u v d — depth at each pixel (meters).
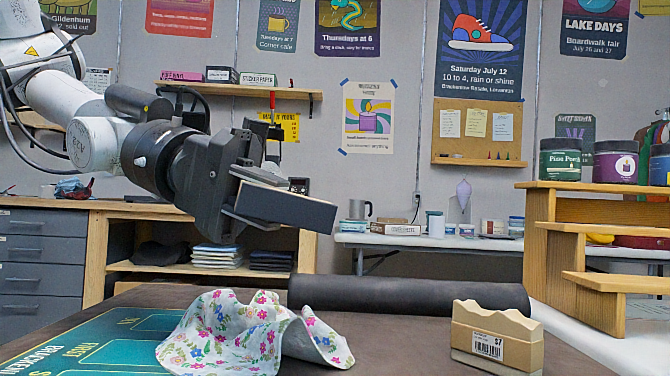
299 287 0.656
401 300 0.654
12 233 2.426
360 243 2.367
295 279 0.665
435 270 3.114
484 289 0.667
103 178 3.108
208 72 2.915
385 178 3.127
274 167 2.696
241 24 3.145
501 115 3.133
